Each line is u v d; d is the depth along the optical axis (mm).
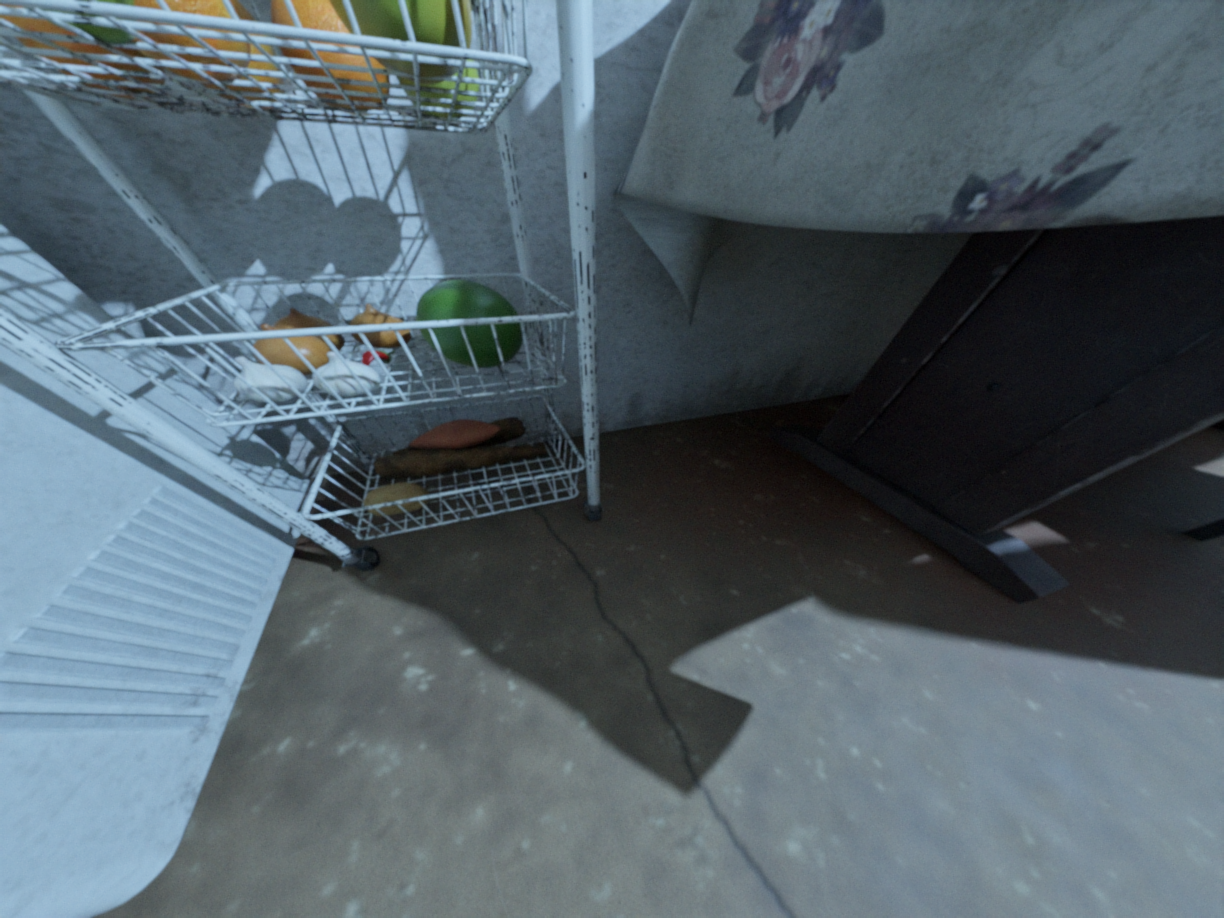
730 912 275
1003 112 196
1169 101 153
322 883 284
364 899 278
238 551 400
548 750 356
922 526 587
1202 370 322
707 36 317
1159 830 315
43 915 199
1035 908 278
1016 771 347
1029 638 457
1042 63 179
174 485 352
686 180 393
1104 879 291
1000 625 471
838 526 617
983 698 399
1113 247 350
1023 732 373
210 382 517
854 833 311
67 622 242
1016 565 496
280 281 409
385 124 332
